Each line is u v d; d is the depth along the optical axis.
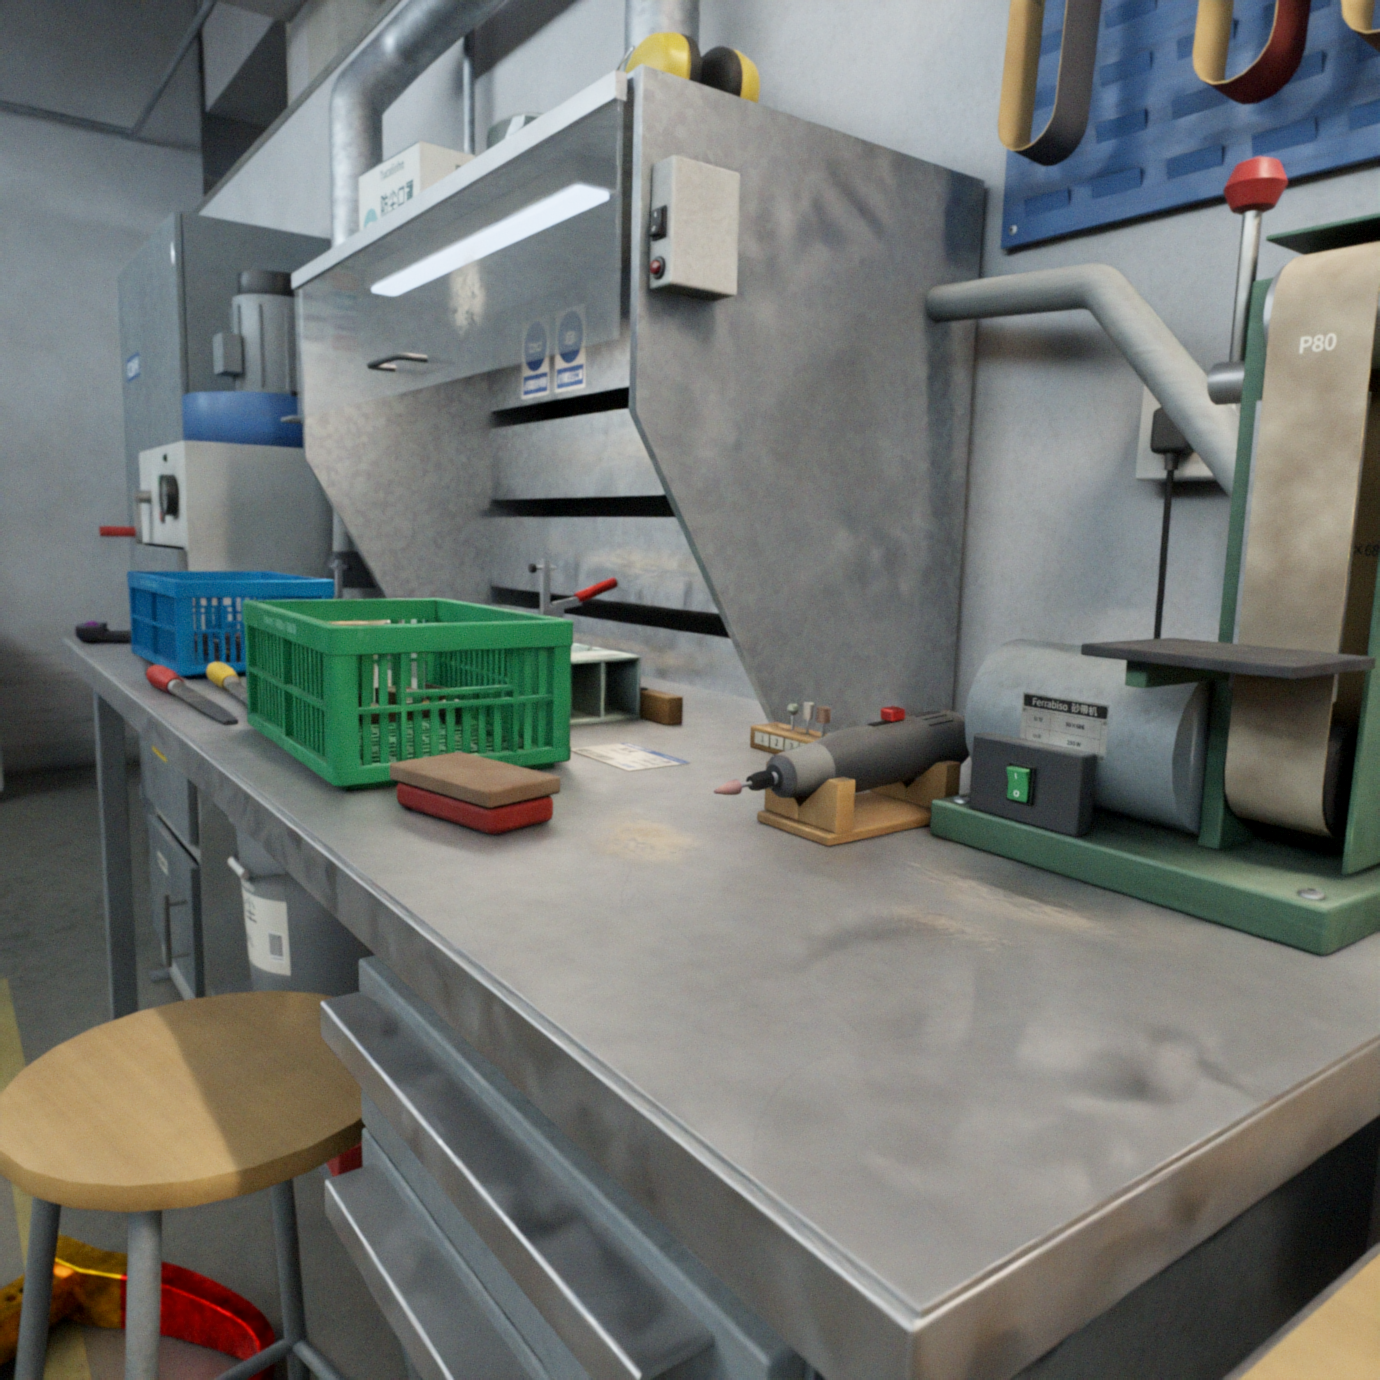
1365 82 0.816
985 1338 0.289
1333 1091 0.412
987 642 1.156
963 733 0.768
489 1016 0.467
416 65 2.025
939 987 0.469
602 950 0.501
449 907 0.553
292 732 0.894
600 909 0.556
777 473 0.994
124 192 4.321
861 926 0.541
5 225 4.103
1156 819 0.622
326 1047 0.911
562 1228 0.444
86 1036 0.920
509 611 0.950
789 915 0.554
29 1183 0.731
